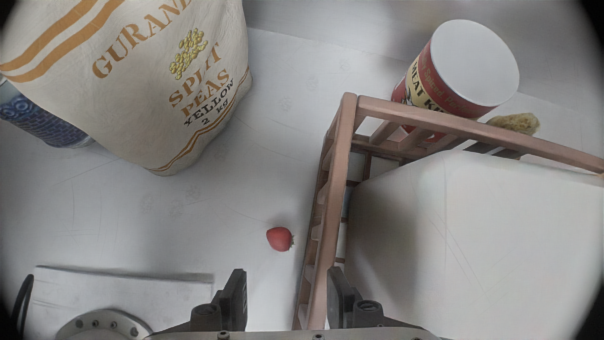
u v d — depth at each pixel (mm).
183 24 162
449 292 140
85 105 141
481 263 145
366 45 347
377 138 278
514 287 142
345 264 270
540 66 308
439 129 235
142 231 279
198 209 289
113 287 249
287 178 306
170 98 199
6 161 283
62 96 129
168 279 265
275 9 317
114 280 250
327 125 326
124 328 231
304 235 291
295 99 332
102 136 175
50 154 291
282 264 282
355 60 353
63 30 112
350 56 354
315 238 238
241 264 278
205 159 304
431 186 157
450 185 155
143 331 232
